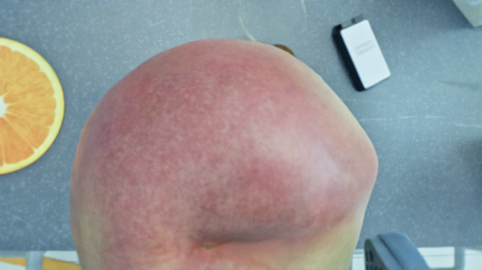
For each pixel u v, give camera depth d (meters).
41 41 0.286
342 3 0.361
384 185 0.360
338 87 0.354
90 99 0.293
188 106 0.100
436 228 0.374
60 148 0.285
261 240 0.102
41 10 0.288
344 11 0.361
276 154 0.097
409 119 0.373
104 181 0.102
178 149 0.097
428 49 0.386
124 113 0.105
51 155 0.283
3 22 0.280
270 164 0.097
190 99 0.101
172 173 0.097
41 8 0.288
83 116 0.291
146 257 0.100
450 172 0.383
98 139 0.106
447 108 0.387
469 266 1.533
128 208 0.099
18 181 0.276
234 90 0.102
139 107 0.104
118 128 0.104
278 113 0.101
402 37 0.378
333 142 0.105
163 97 0.103
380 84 0.367
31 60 0.278
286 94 0.104
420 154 0.374
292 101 0.104
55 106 0.281
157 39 0.311
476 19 0.395
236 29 0.330
